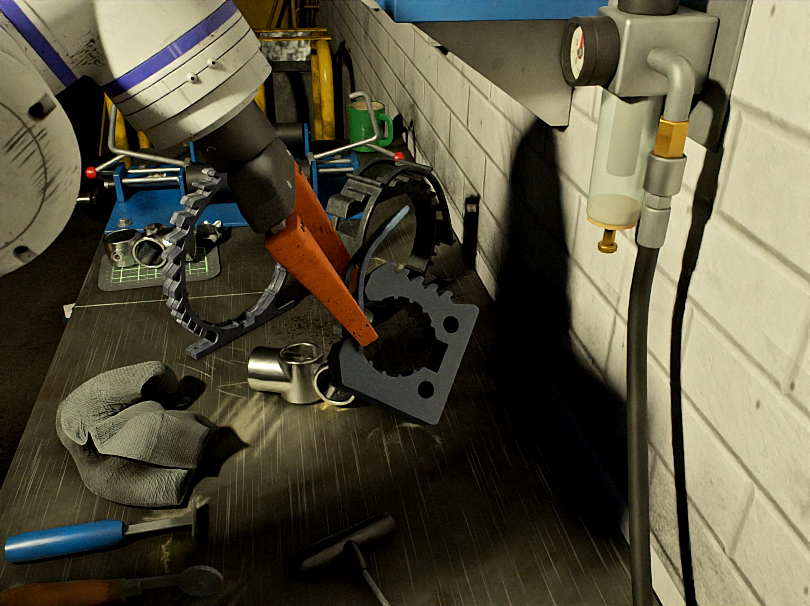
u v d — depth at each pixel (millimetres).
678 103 465
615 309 689
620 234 667
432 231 1072
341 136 3310
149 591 642
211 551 680
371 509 728
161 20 417
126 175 1393
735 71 481
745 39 471
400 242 1247
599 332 729
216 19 437
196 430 746
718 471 542
